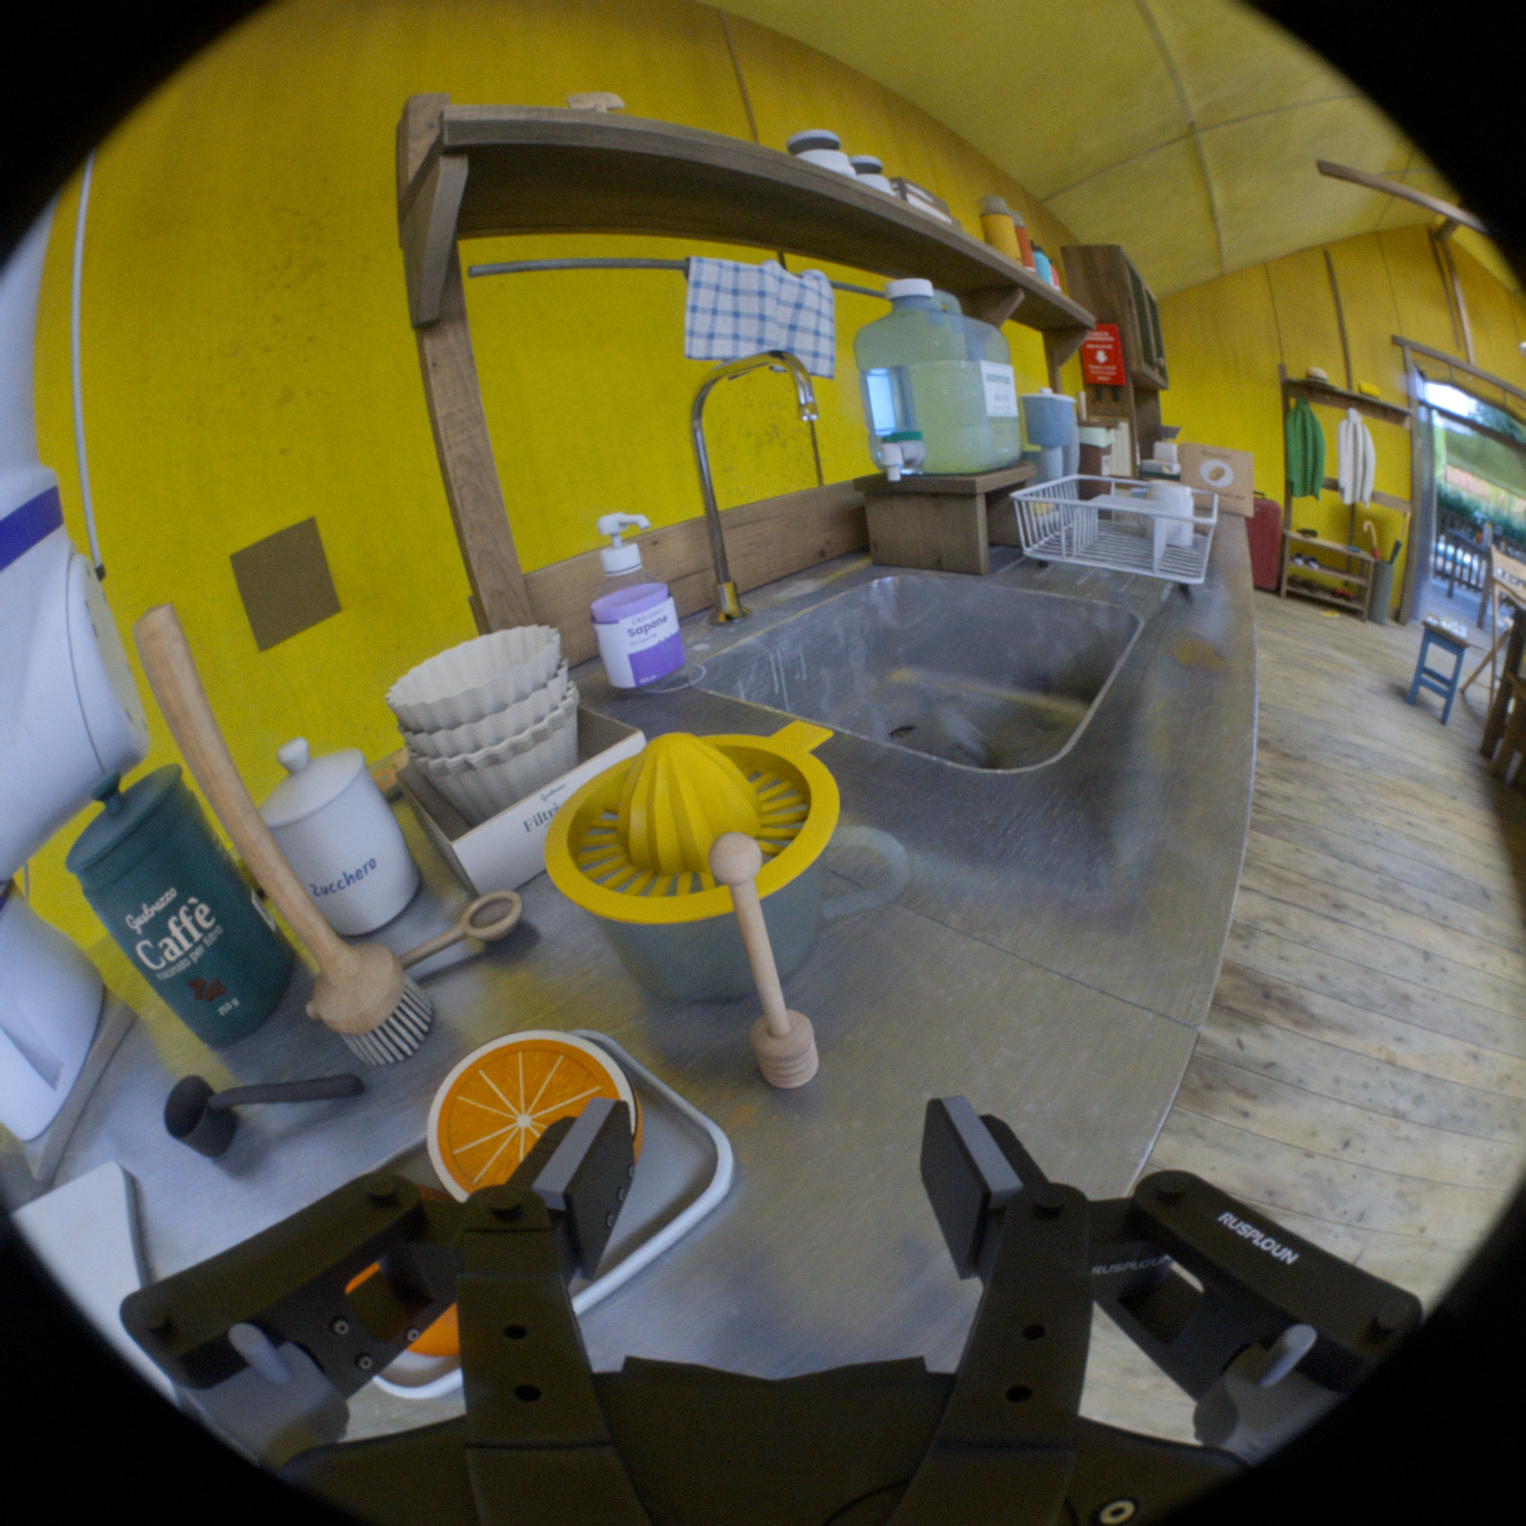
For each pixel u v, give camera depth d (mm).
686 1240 128
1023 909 228
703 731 420
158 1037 177
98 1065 132
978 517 628
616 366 605
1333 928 868
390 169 297
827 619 657
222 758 140
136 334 187
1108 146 886
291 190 230
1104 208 1363
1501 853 625
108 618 204
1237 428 2721
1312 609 2578
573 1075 151
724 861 128
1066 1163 127
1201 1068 760
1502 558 824
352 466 436
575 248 502
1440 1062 386
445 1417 53
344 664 489
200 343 255
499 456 546
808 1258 119
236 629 391
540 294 501
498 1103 141
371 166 278
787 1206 136
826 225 525
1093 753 316
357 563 476
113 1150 91
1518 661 699
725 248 641
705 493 572
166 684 116
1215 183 953
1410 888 809
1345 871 985
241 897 215
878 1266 113
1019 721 644
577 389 582
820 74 579
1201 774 275
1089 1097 145
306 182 236
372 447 444
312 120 180
